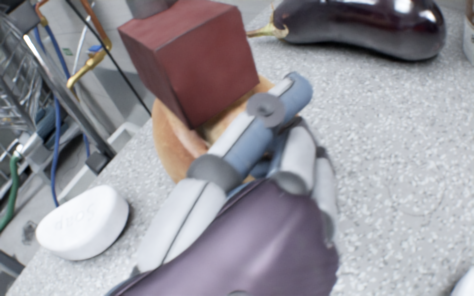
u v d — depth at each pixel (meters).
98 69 1.273
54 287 0.222
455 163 0.187
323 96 0.276
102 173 0.302
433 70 0.254
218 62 0.158
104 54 0.955
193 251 0.078
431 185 0.185
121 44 0.980
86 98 1.766
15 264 0.660
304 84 0.114
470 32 0.223
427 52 0.240
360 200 0.199
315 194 0.106
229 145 0.101
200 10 0.156
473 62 0.237
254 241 0.079
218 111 0.172
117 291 0.076
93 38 1.075
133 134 1.521
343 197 0.205
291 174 0.093
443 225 0.163
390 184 0.198
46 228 0.231
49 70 0.442
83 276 0.223
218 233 0.080
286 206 0.085
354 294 0.159
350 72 0.287
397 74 0.266
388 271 0.160
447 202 0.172
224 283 0.074
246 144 0.102
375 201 0.194
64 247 0.217
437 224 0.166
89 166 0.572
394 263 0.162
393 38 0.239
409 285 0.149
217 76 0.162
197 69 0.153
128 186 0.277
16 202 1.877
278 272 0.080
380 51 0.272
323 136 0.246
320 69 0.304
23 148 1.638
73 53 1.334
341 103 0.264
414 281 0.149
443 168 0.189
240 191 0.093
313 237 0.088
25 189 1.939
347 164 0.221
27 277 0.237
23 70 0.426
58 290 0.219
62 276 0.228
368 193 0.200
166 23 0.157
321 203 0.102
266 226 0.081
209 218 0.086
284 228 0.082
